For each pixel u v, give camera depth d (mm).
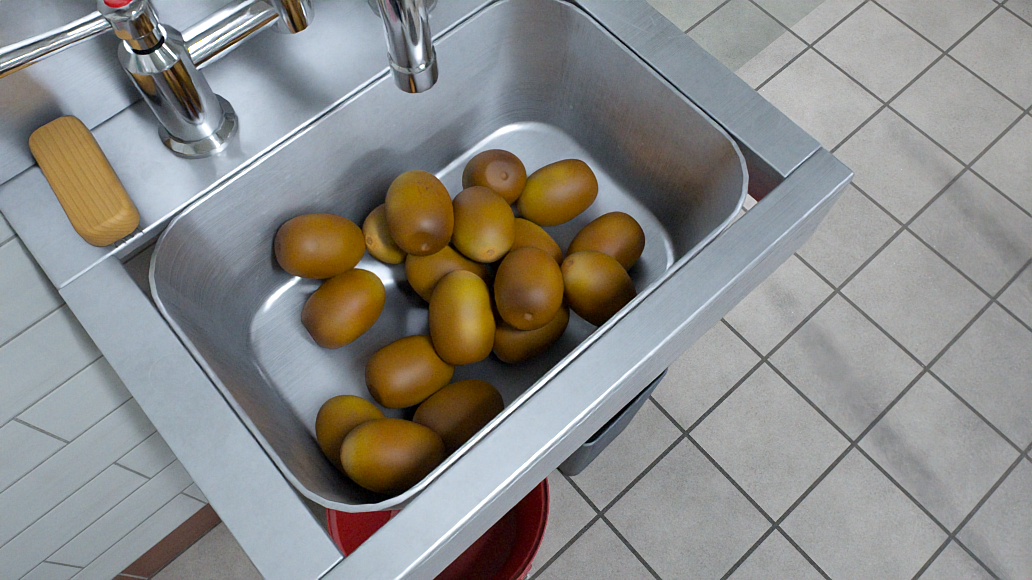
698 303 499
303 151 561
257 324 631
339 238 586
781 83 1633
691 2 1719
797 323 1419
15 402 718
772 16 1704
